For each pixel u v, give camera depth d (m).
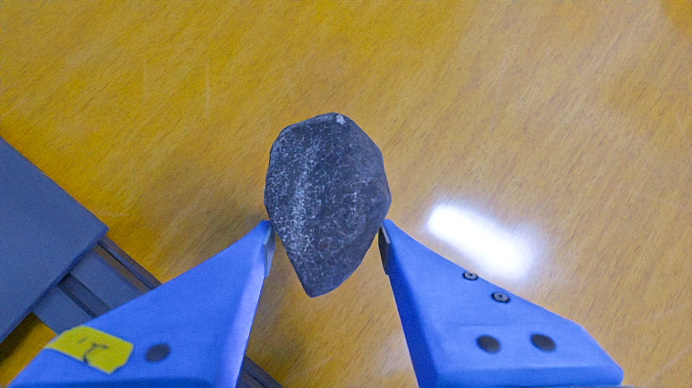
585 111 0.275
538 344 0.077
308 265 0.119
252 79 0.274
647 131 0.272
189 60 0.277
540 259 0.244
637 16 0.300
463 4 0.298
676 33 0.296
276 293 0.234
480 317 0.085
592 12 0.300
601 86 0.281
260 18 0.289
